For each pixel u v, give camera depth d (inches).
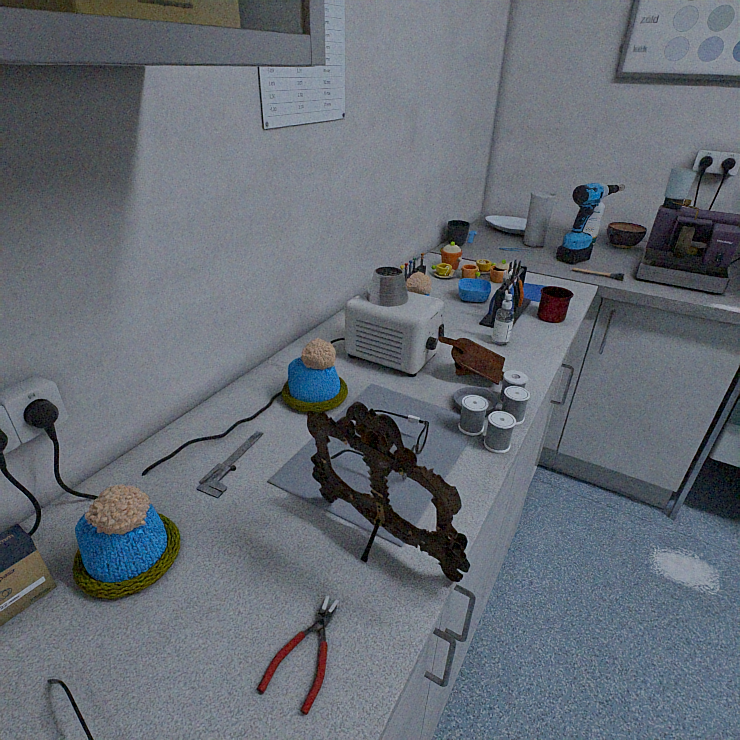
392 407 40.58
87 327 30.57
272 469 34.30
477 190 87.33
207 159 34.83
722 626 62.54
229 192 37.47
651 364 67.50
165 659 23.31
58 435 30.94
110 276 30.94
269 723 21.14
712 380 64.49
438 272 65.46
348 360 47.06
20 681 22.37
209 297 38.76
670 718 53.55
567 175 82.90
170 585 26.59
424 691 33.72
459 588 31.07
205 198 35.65
